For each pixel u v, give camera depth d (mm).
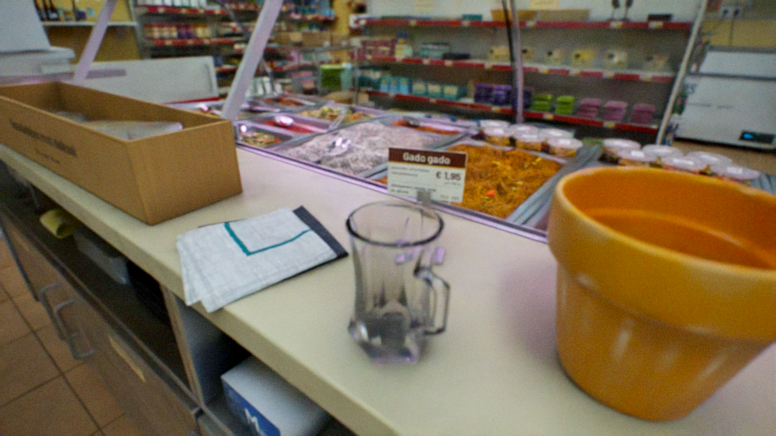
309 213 491
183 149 479
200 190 512
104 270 879
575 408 254
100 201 538
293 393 510
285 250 410
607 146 1016
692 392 220
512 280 380
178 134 469
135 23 4081
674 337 199
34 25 1946
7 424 1126
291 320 327
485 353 296
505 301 351
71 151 542
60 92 848
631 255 189
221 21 5022
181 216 499
